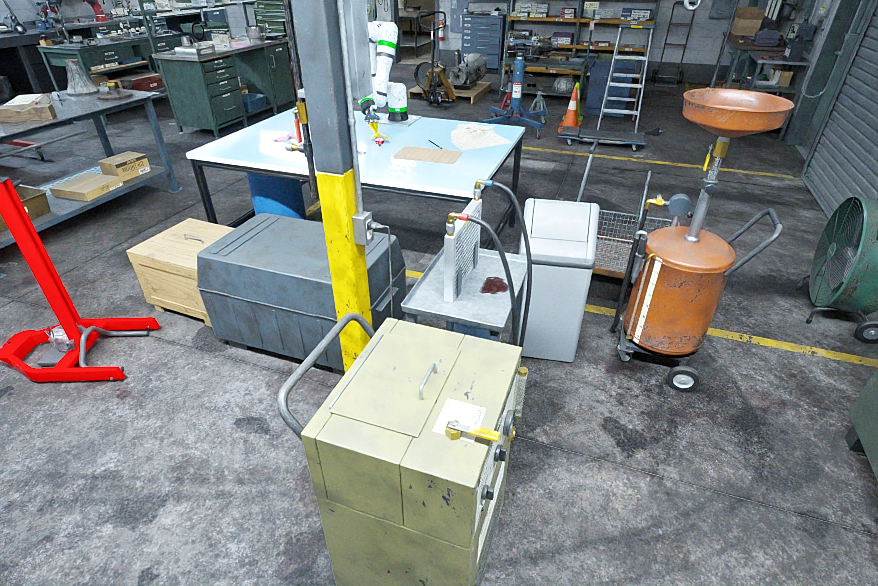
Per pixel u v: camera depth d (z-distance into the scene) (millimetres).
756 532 1891
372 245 2548
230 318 2608
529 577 1753
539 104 6721
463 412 1198
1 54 7304
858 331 2800
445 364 1332
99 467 2128
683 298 2310
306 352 2547
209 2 5969
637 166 5219
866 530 1899
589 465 2140
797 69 5977
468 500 1060
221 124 6044
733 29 7298
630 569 1776
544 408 2411
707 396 2478
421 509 1142
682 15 8283
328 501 1272
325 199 1610
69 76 4102
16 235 2286
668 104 7438
